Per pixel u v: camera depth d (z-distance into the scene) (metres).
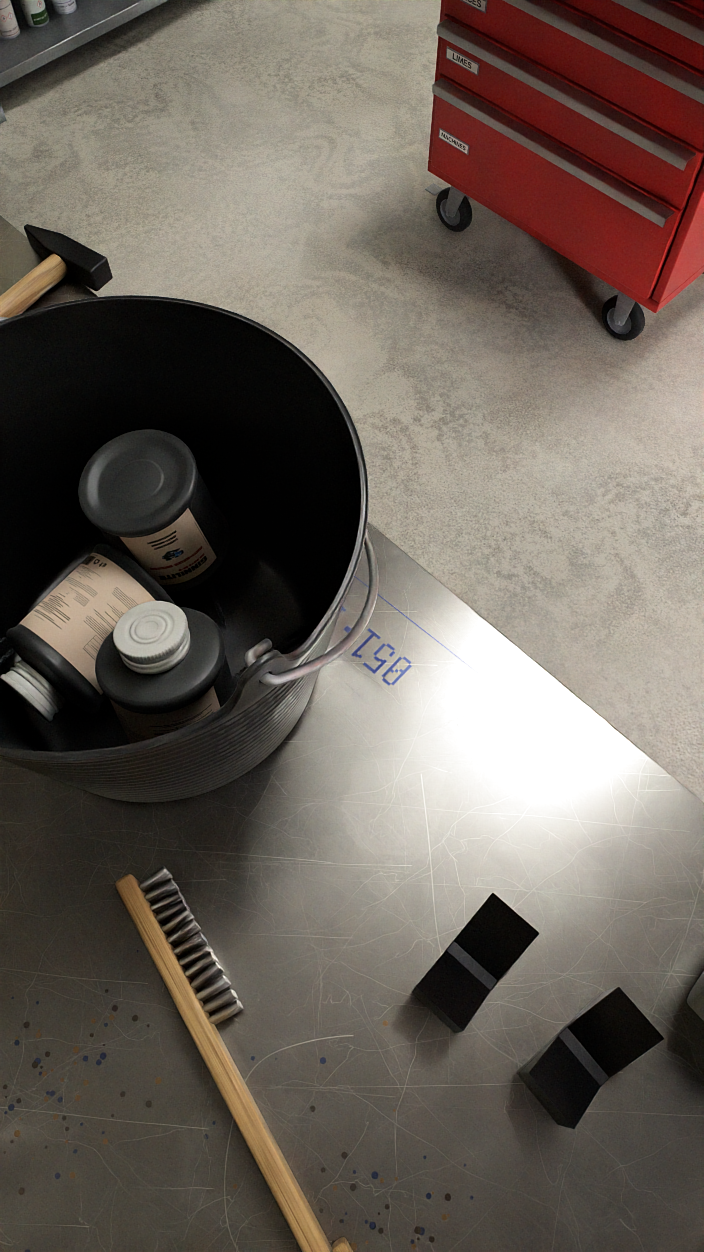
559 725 0.693
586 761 0.679
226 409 0.655
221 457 0.699
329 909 0.631
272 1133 0.567
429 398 2.007
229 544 0.767
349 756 0.683
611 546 1.822
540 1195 0.550
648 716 1.651
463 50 1.802
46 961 0.617
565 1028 0.583
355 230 2.265
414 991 0.589
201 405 0.661
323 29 2.679
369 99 2.517
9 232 0.959
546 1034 0.592
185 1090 0.579
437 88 1.878
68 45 2.480
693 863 0.643
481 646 0.725
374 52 2.622
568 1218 0.545
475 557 1.813
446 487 1.894
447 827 0.657
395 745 0.687
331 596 0.622
